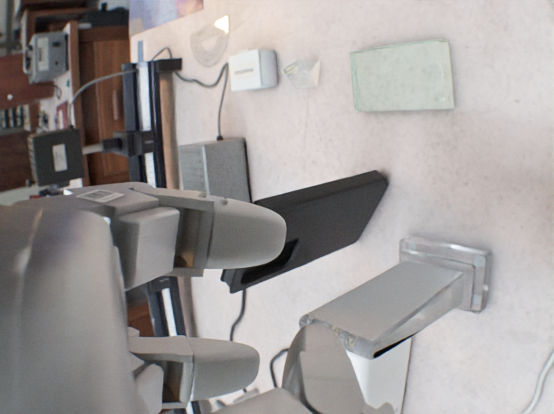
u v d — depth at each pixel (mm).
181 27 638
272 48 485
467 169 333
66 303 52
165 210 116
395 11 347
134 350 132
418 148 367
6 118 3532
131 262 102
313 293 525
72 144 582
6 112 3597
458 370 375
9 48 3438
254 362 157
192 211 134
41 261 57
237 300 677
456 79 320
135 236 101
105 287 61
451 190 349
